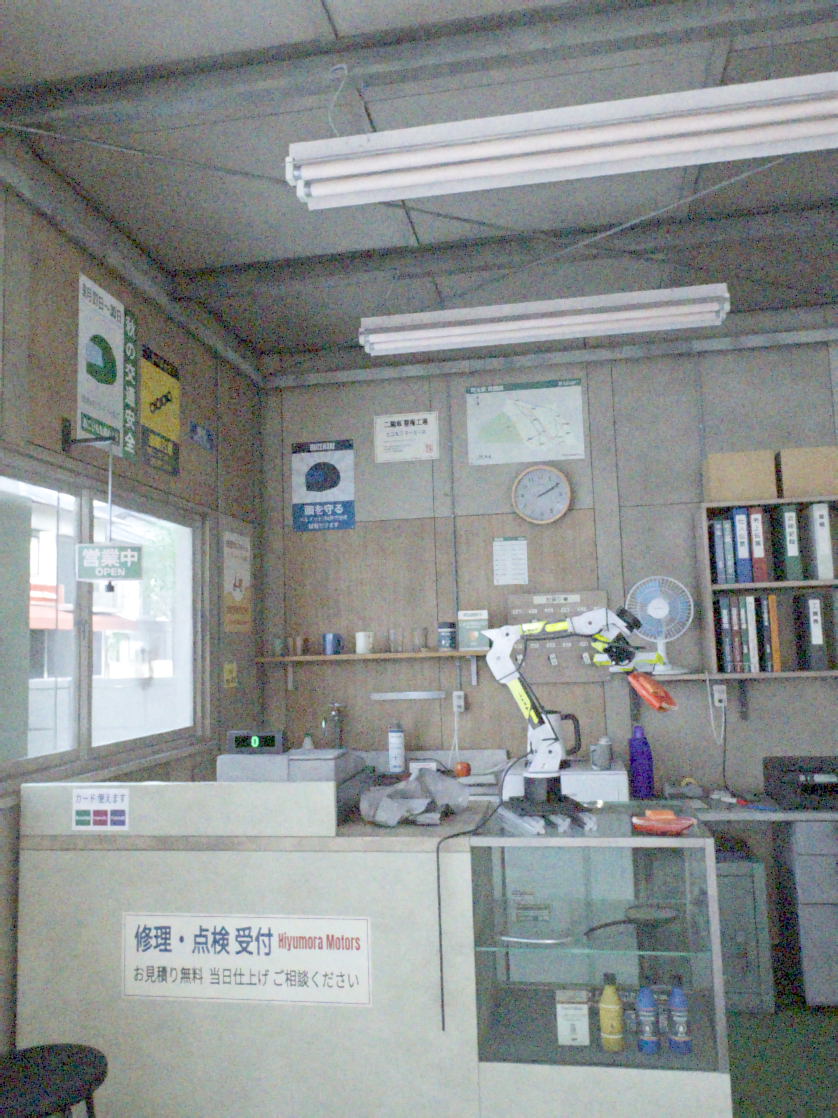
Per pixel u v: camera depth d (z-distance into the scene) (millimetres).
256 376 4106
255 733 2355
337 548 4103
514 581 3946
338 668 4043
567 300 3032
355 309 3739
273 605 4125
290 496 4169
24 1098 1844
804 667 3579
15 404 2354
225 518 3749
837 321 3832
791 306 3861
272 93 2116
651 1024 2013
